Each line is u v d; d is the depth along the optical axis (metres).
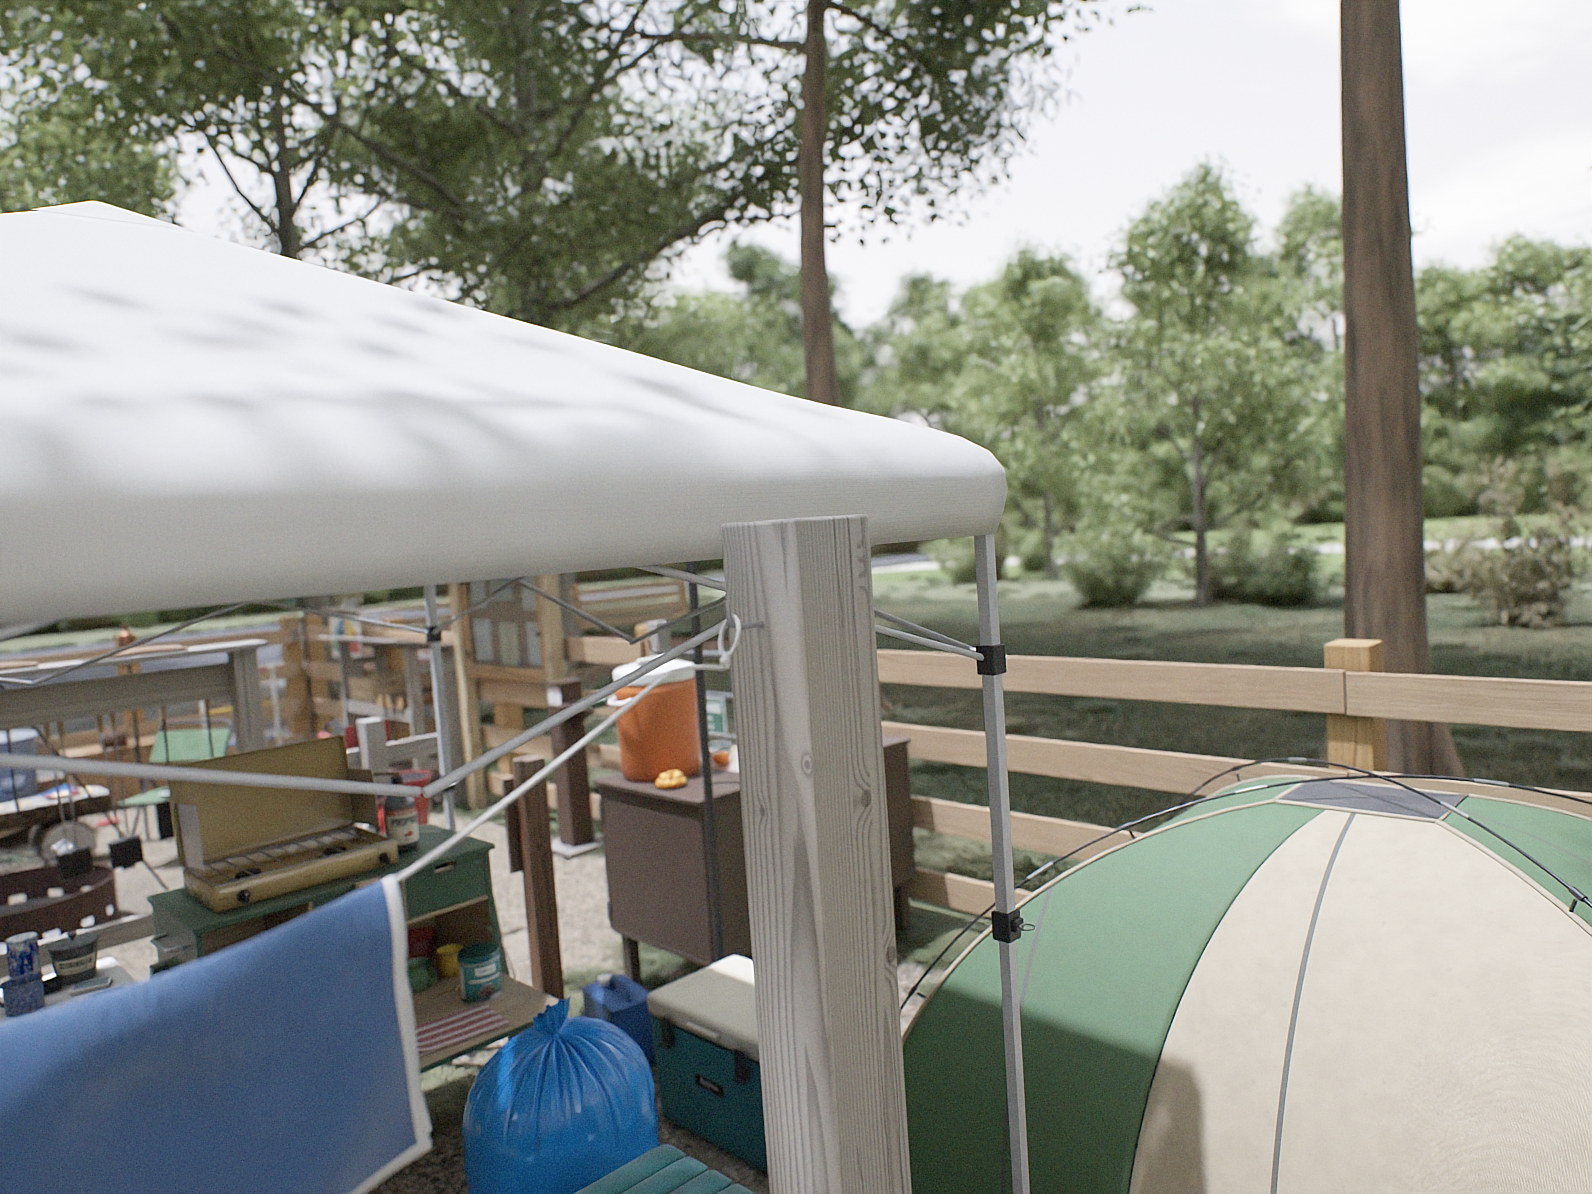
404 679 8.140
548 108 14.536
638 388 1.853
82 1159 0.812
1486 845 2.246
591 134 12.418
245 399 1.257
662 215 12.526
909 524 1.907
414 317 1.899
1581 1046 1.881
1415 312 5.435
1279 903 2.343
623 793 4.193
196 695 4.270
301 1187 0.923
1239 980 2.297
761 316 25.951
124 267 1.702
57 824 6.710
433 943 3.545
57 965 2.862
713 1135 3.188
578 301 14.373
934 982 4.190
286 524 1.142
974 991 2.689
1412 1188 1.960
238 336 1.529
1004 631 16.199
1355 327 5.493
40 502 0.987
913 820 4.820
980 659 2.119
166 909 2.959
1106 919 2.555
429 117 14.630
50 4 8.266
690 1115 3.260
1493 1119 1.913
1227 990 2.302
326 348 1.591
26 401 1.072
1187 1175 2.236
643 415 1.646
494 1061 2.627
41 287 1.490
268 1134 0.913
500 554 1.333
